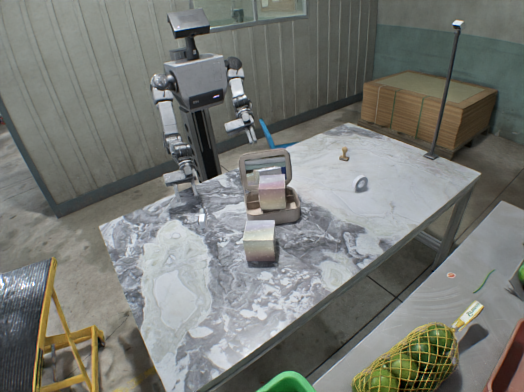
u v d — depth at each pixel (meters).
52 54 2.012
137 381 1.411
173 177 1.220
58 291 1.897
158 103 1.509
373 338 0.660
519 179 2.573
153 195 2.760
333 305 1.707
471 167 2.783
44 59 1.993
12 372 0.823
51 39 1.961
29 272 1.187
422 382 0.519
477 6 2.860
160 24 2.390
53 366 1.299
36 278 1.159
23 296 1.082
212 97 1.696
